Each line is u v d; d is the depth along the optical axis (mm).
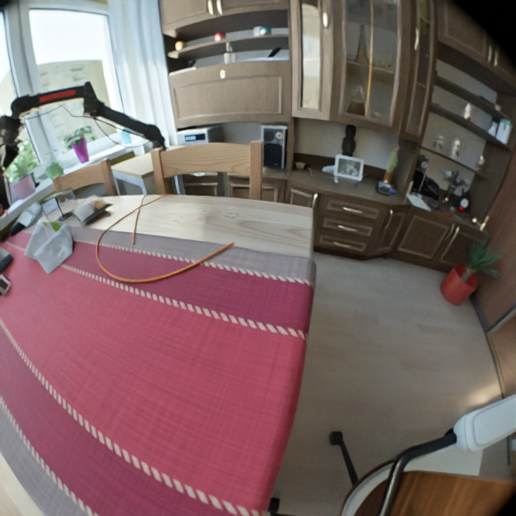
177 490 95
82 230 381
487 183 678
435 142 854
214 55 967
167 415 139
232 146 454
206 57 998
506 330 656
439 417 522
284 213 353
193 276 251
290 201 1258
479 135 563
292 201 1246
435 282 1110
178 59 937
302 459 570
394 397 668
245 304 216
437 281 1114
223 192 813
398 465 136
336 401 719
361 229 1110
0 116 223
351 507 198
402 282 1147
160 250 294
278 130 1130
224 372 165
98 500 78
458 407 510
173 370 168
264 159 1310
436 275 1157
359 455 532
